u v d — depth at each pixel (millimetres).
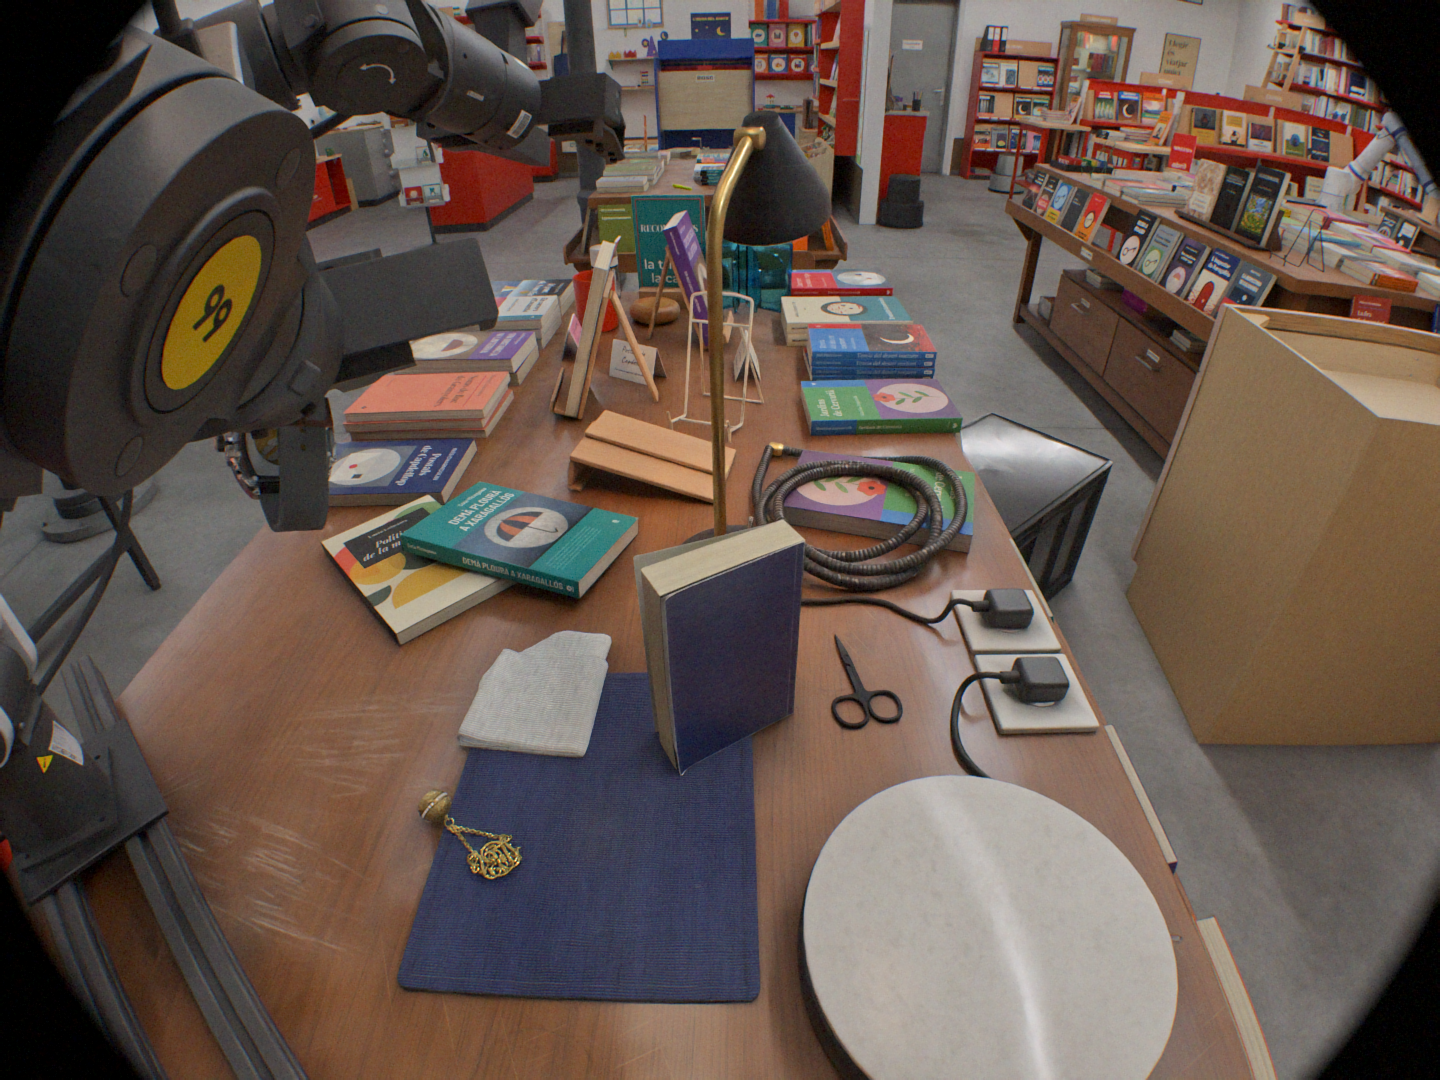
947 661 618
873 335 1152
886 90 5994
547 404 1071
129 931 408
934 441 956
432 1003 390
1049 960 366
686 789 511
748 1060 368
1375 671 1378
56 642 1877
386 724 567
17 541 2329
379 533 765
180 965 368
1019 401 3107
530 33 7799
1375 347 1512
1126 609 1961
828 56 7078
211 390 102
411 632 646
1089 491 1809
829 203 572
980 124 8295
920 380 1069
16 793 386
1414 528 1158
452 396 1001
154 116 61
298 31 275
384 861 466
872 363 1105
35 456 69
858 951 376
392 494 833
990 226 6225
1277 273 1845
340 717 572
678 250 1141
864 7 5537
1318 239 2001
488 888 449
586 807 500
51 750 404
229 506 2489
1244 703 1474
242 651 635
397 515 794
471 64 349
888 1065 327
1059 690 554
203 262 76
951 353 3588
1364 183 4433
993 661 605
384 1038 372
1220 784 1471
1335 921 1181
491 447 959
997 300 4346
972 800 453
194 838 472
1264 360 1378
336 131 7408
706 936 424
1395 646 1331
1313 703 1454
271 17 273
